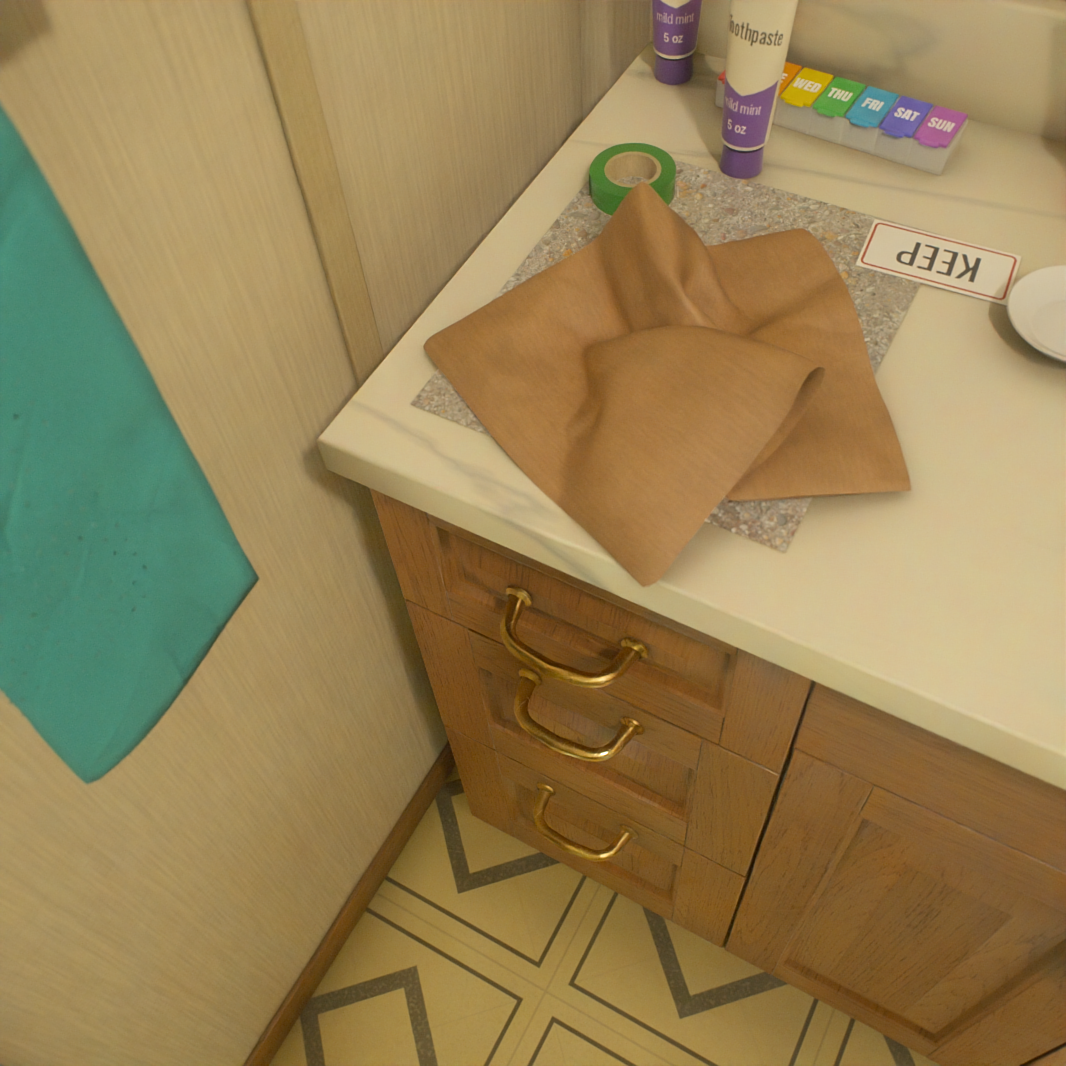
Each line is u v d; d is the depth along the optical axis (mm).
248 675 864
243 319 689
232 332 684
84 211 544
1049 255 718
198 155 600
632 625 703
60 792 705
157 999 935
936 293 705
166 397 652
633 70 869
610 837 1075
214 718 842
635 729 809
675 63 840
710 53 873
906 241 731
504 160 919
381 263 808
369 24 689
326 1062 1218
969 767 618
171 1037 987
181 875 890
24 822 684
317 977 1250
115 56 526
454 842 1353
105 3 509
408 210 814
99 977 836
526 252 753
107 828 769
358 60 693
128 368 444
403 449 658
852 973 1008
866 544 597
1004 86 775
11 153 365
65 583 453
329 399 816
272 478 787
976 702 540
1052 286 685
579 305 697
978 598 574
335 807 1125
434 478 643
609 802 983
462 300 729
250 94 618
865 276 716
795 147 800
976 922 780
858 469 608
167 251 607
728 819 867
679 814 921
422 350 705
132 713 516
